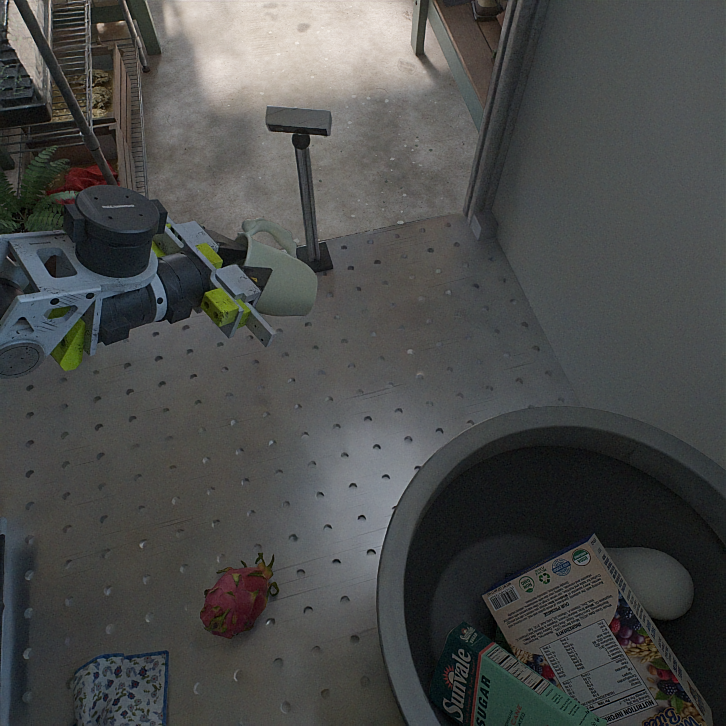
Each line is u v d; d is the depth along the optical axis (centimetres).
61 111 213.5
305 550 85.6
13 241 47.5
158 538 86.6
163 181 229.0
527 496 80.3
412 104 249.6
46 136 195.6
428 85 255.3
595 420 62.9
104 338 51.6
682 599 65.9
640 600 67.5
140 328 104.2
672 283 68.4
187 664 78.8
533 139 91.4
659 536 72.7
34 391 98.4
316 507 88.6
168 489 90.2
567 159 83.5
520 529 83.9
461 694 67.4
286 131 85.1
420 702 50.6
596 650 64.0
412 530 57.6
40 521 88.0
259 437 94.1
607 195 76.4
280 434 94.3
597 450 66.5
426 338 102.8
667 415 75.0
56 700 77.0
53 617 81.7
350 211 221.1
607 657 63.4
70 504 89.2
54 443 93.9
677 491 64.2
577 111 78.7
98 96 211.9
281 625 80.9
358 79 257.6
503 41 85.5
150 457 92.7
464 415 95.7
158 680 77.8
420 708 50.3
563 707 61.8
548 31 81.2
